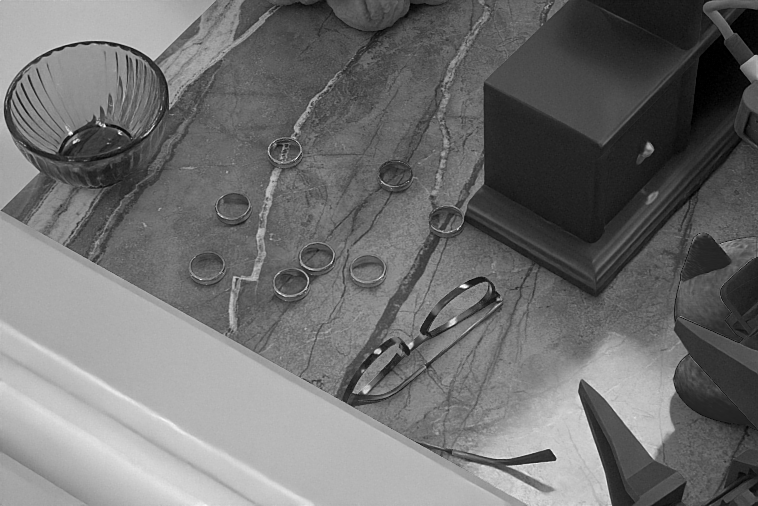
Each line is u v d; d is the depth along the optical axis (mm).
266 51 1394
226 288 1263
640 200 1272
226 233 1292
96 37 1409
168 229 1295
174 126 1352
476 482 150
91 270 164
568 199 1233
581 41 1230
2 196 1319
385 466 151
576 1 1253
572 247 1249
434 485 150
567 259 1247
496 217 1271
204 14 1419
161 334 159
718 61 1348
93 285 163
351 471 151
